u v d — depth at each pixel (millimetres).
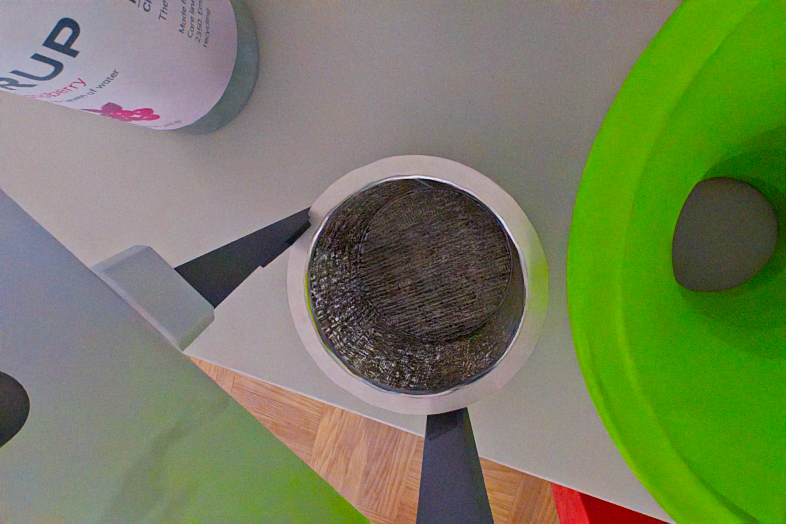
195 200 197
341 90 175
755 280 151
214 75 155
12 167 215
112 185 205
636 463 76
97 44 113
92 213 209
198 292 64
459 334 176
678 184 101
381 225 176
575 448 176
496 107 164
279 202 188
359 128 176
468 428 124
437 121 169
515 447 182
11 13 93
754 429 97
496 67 162
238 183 191
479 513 96
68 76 116
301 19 175
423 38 166
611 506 506
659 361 94
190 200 197
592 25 153
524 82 161
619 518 487
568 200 163
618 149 69
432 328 178
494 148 166
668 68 65
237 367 205
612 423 76
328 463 1236
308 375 197
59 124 206
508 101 163
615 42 152
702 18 64
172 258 204
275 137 184
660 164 87
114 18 112
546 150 162
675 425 87
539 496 1117
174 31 131
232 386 1266
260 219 191
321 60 175
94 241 211
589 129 158
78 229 212
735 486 85
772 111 100
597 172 70
